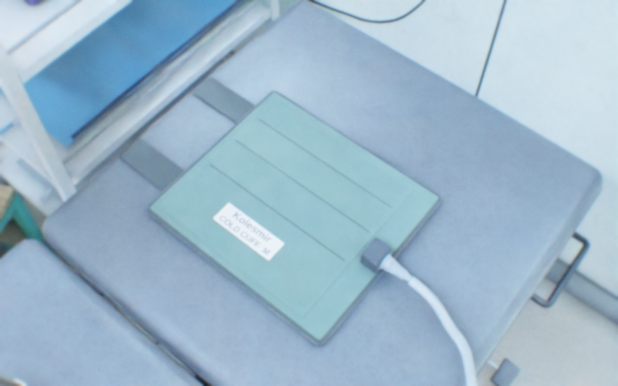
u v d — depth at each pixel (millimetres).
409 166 1109
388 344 951
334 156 1101
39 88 1318
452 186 1089
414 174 1101
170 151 1127
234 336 959
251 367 935
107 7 1079
